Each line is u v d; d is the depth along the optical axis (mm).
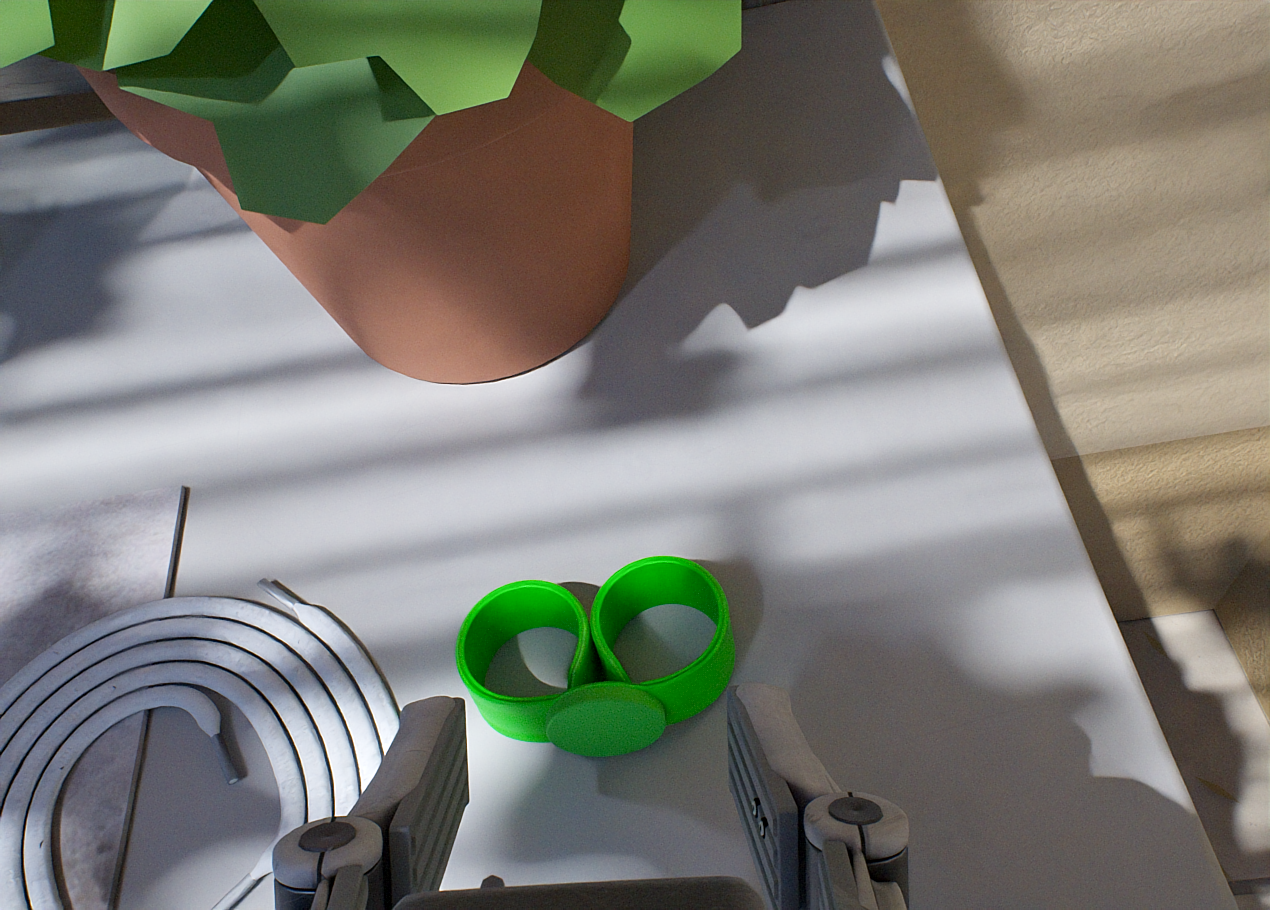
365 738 302
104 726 312
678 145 424
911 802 278
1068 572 306
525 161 286
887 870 176
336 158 229
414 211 285
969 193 640
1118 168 639
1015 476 325
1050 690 289
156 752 312
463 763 237
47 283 425
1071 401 830
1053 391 817
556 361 373
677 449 346
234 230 430
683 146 424
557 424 358
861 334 362
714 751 291
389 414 369
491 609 302
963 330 357
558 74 237
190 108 228
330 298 337
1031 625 299
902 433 339
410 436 363
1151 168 642
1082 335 764
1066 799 274
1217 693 1136
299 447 366
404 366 366
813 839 179
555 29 237
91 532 354
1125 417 857
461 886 281
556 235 319
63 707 317
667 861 277
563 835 284
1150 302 743
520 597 305
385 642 322
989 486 324
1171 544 1047
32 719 315
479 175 281
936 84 573
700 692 286
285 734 307
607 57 243
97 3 219
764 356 362
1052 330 756
